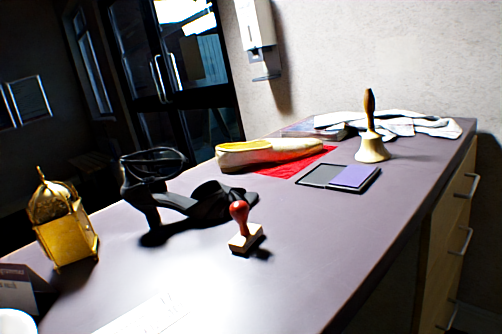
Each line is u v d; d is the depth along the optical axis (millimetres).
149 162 488
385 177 552
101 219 638
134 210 649
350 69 1035
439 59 804
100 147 3975
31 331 286
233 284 365
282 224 474
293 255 395
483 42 698
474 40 713
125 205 689
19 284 364
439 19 758
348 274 339
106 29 2645
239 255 420
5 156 3557
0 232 3108
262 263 393
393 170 572
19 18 3385
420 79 870
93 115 4054
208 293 358
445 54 786
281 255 400
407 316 597
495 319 931
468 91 779
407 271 557
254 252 419
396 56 897
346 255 371
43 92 3764
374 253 363
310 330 278
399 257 559
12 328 310
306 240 421
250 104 1504
